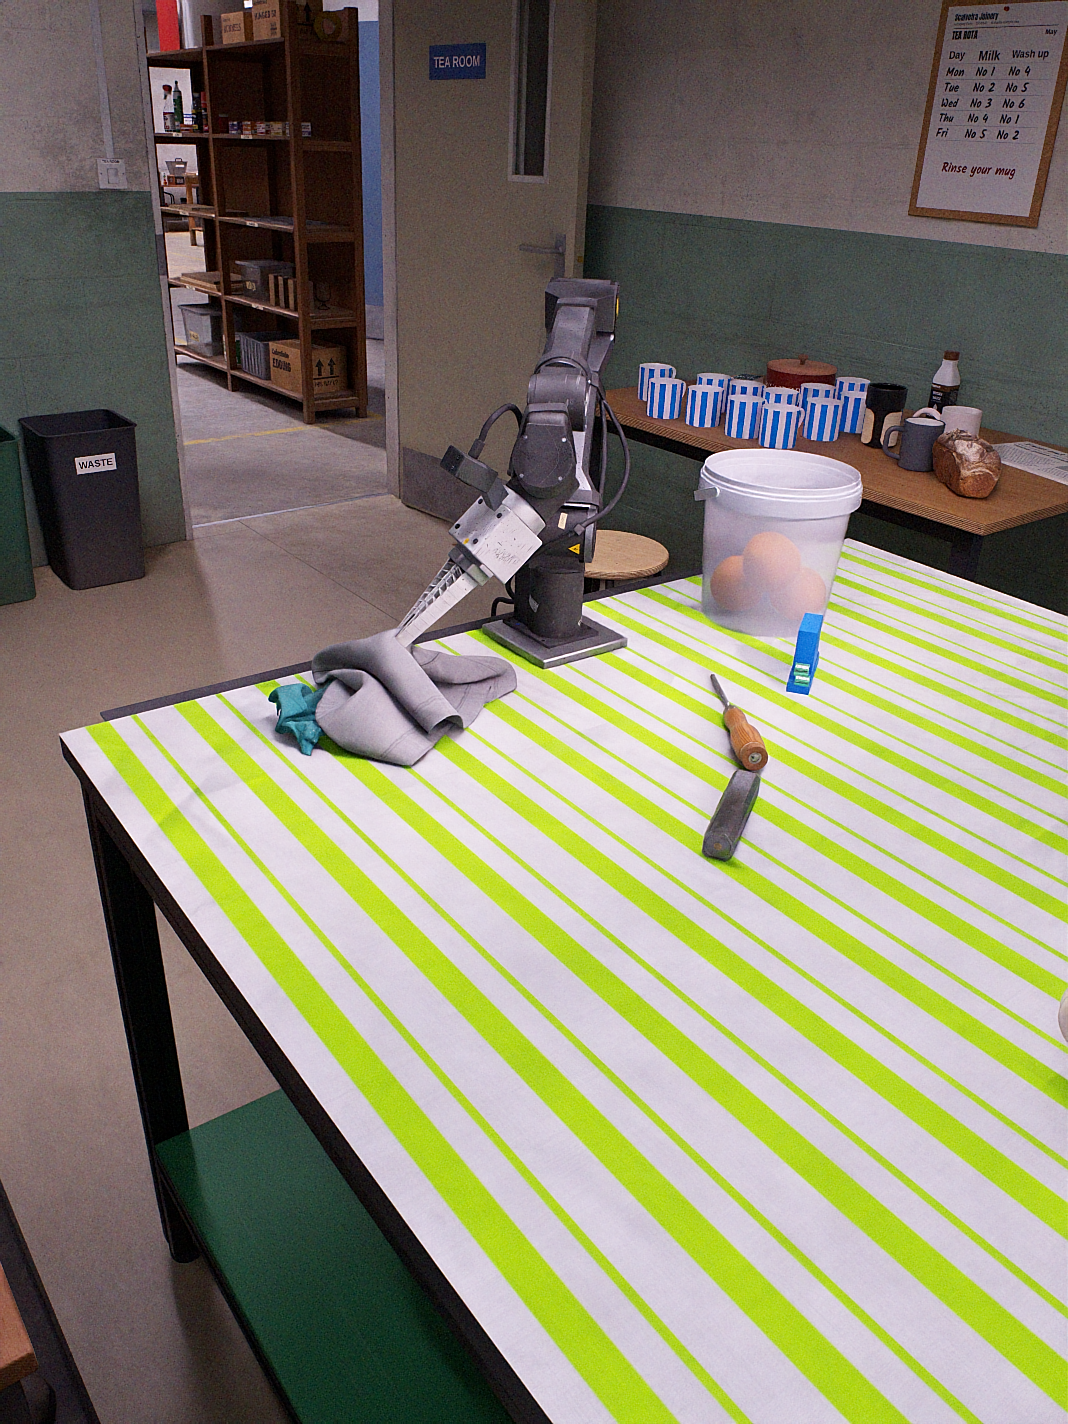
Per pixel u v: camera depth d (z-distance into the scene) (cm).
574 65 317.0
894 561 165.7
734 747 109.0
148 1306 137.3
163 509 385.8
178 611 337.1
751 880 92.0
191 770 104.5
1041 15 228.2
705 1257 60.3
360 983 79.2
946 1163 66.5
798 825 99.8
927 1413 52.9
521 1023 76.1
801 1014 77.9
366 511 432.8
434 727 112.2
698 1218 62.6
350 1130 67.3
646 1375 54.3
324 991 78.3
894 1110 70.2
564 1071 72.3
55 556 353.7
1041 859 96.2
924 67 252.7
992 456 202.6
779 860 94.8
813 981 81.0
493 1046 74.1
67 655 306.5
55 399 349.7
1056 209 237.6
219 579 362.2
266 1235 121.0
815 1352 55.6
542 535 126.1
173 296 979.4
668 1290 58.5
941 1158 66.9
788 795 104.4
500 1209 62.7
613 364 362.4
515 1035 75.1
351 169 521.7
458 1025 75.8
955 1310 57.8
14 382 340.3
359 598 351.5
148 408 368.9
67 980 189.9
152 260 351.2
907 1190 64.7
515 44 330.1
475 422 394.6
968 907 89.7
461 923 85.7
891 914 88.5
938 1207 63.7
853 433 251.4
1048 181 237.4
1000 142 242.4
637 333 349.9
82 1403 122.6
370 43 711.1
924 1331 56.7
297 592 354.3
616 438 370.4
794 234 293.5
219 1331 134.8
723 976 81.2
